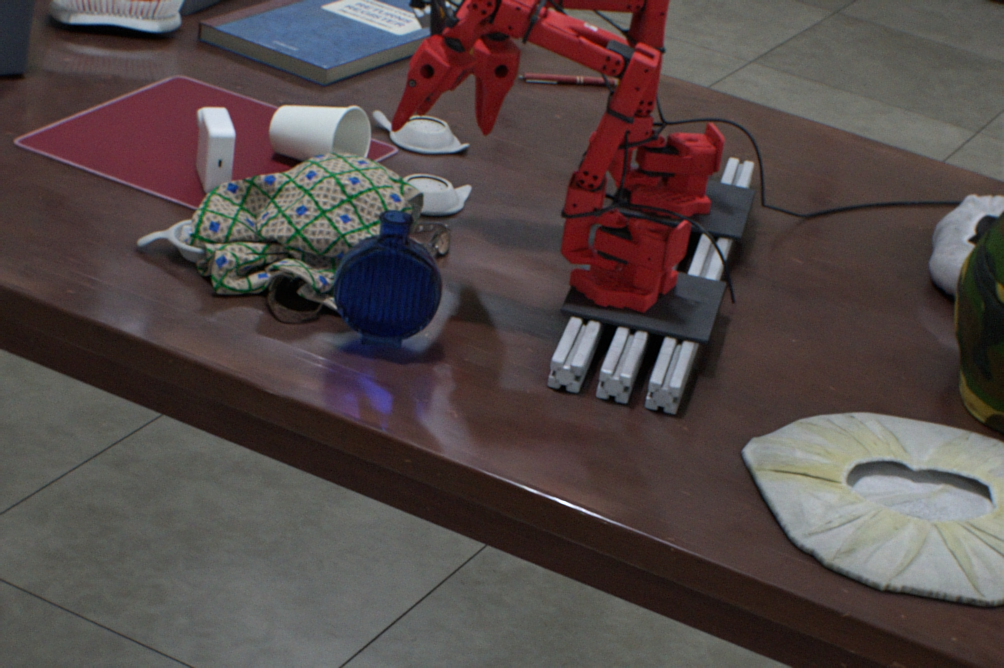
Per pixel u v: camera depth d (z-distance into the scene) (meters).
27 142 2.488
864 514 1.976
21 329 2.303
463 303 2.275
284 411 2.066
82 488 3.410
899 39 5.900
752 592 1.896
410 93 2.180
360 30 2.886
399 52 2.869
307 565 3.307
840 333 2.332
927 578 1.904
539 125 2.736
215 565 3.274
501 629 3.227
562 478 1.993
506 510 1.988
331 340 2.166
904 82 5.592
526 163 2.623
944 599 1.897
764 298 2.382
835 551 1.926
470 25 2.140
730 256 2.466
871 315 2.381
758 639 2.011
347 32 2.873
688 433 2.097
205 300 2.207
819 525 1.957
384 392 2.089
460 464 1.994
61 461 3.471
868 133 5.225
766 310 2.356
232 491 3.460
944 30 6.031
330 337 2.172
